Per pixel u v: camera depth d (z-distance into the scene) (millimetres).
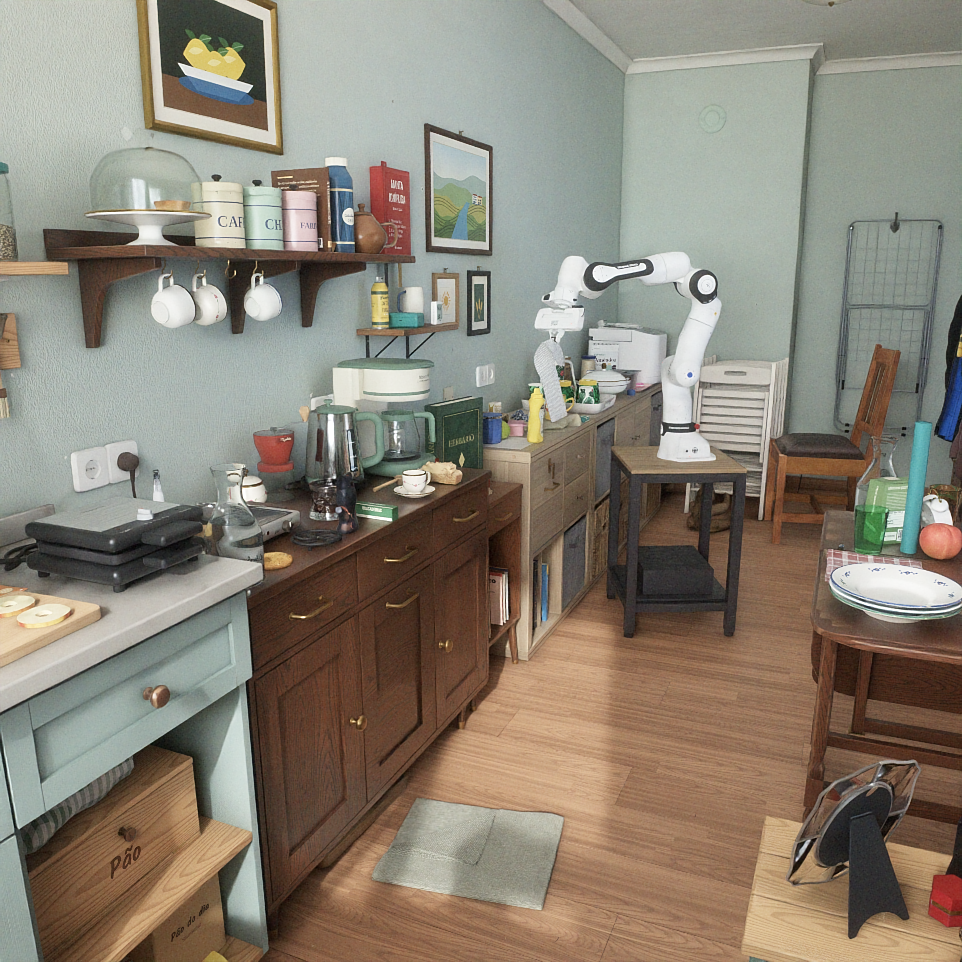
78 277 1617
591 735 2533
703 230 5011
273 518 1796
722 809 2169
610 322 5189
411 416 2367
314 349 2363
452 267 3112
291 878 1685
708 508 3524
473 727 2582
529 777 2319
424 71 2781
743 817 2135
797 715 2637
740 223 4919
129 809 1335
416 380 2297
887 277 5040
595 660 3034
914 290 4996
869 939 1143
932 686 2189
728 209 4928
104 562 1259
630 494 3090
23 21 1450
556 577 3326
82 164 1598
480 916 1805
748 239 4921
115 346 1718
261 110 2046
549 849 1998
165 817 1413
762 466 4819
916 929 1158
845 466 4205
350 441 2170
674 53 4751
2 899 1020
